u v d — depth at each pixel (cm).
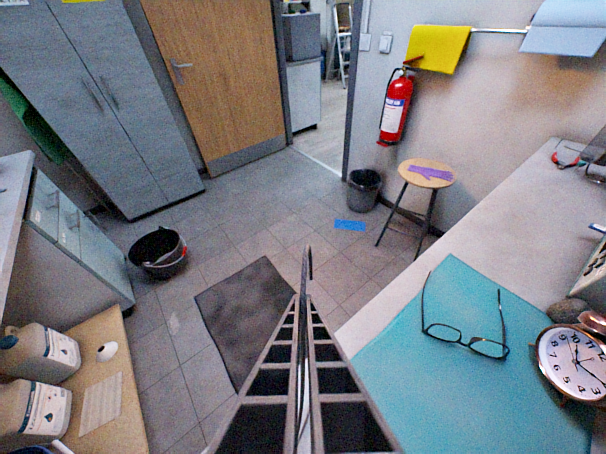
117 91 152.2
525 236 62.4
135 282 161.0
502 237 62.5
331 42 490.2
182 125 222.7
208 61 194.4
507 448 33.7
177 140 190.0
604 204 70.0
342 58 494.5
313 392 7.0
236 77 215.1
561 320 44.1
